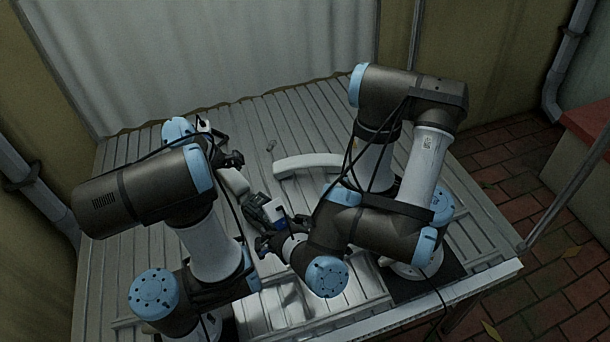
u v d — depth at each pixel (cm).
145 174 38.5
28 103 108.6
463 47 159.0
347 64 130.7
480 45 161.4
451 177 92.7
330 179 95.9
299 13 109.6
